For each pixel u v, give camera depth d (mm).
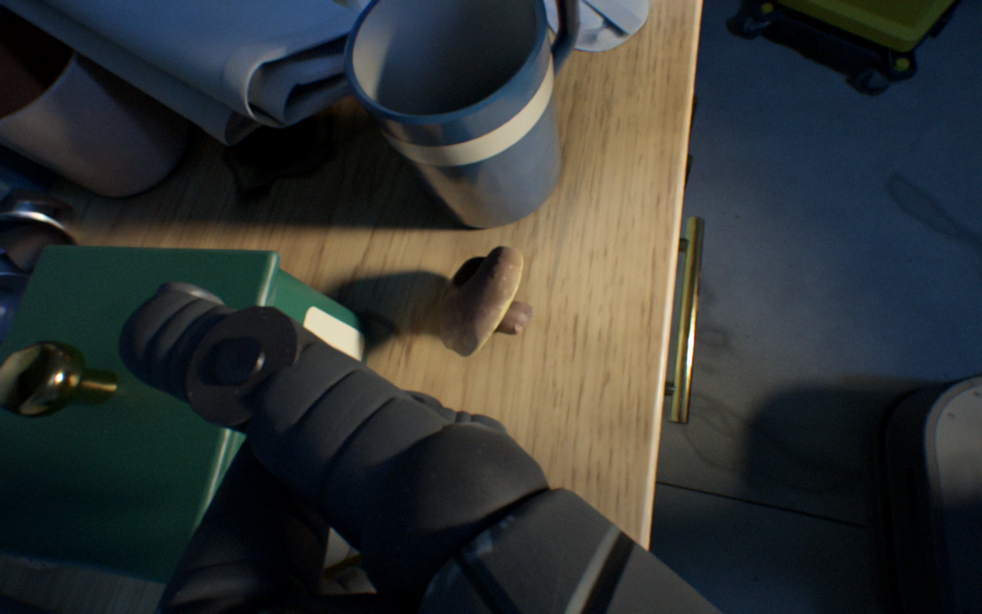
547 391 234
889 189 1120
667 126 268
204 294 70
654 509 1004
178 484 158
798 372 1034
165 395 169
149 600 240
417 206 283
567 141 277
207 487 156
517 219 261
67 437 172
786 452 991
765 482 981
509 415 234
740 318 1092
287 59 239
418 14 224
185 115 255
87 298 190
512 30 227
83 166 292
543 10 188
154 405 169
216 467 158
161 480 159
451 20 231
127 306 185
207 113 248
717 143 1241
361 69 207
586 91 286
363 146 306
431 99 263
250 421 54
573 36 255
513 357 243
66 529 160
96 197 338
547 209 266
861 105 1198
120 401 172
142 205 327
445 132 186
